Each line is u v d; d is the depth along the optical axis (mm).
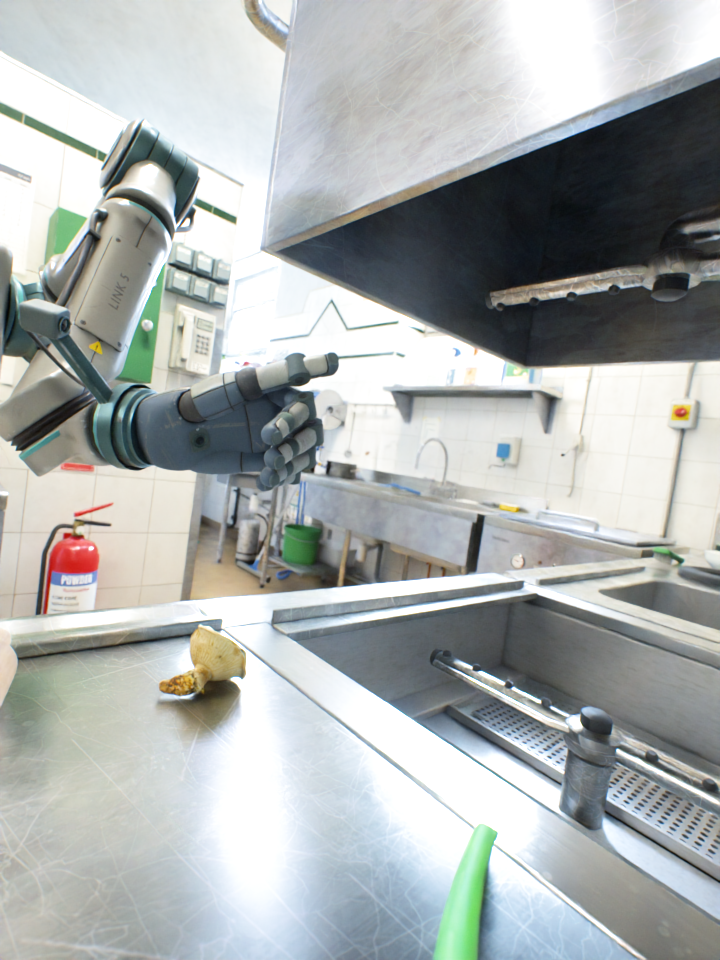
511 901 242
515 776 630
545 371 2863
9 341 644
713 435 2236
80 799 265
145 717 349
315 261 639
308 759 329
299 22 569
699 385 2291
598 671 839
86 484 1666
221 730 347
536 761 656
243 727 354
